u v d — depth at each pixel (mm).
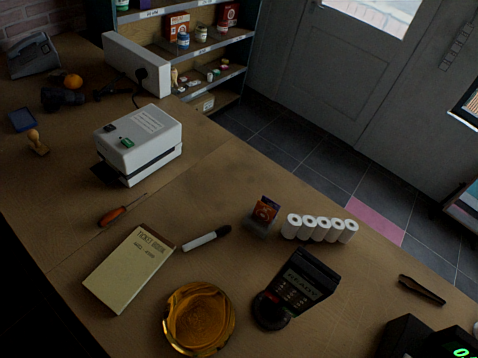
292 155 2355
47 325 1234
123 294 537
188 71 2165
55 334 1217
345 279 656
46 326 1229
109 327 504
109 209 671
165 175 771
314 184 2174
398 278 680
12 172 686
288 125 2628
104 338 490
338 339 560
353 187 2229
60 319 1267
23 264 1395
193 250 640
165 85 976
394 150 2325
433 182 2236
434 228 2091
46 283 1361
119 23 1189
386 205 2162
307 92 2579
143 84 1010
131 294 540
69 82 916
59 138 792
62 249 584
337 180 2249
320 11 2077
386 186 2310
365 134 2410
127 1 1211
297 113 2768
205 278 603
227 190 774
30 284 1338
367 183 2291
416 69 1869
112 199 691
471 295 1731
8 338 1145
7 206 621
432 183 2247
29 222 608
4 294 1272
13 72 935
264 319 559
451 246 1998
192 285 579
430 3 1574
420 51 1775
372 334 576
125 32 1513
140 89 1016
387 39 1887
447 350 465
